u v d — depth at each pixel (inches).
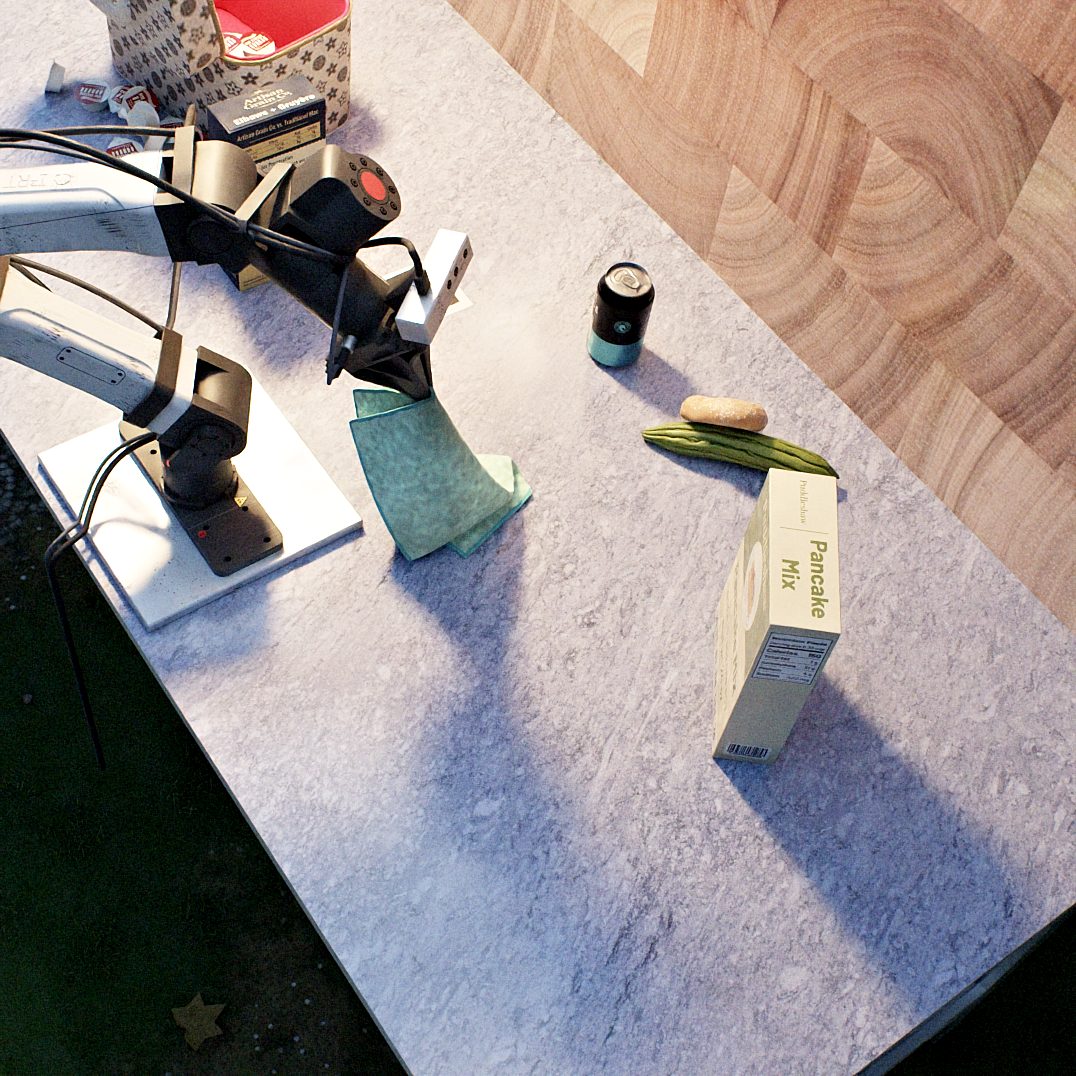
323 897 48.52
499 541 57.05
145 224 44.17
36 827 78.36
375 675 53.27
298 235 45.83
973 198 52.10
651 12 62.23
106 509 55.49
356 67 71.60
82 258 62.98
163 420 51.32
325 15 67.22
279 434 58.24
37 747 80.88
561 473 59.17
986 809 52.74
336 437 59.05
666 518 58.46
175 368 50.97
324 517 56.27
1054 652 56.77
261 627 53.90
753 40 57.87
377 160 68.14
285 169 45.08
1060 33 46.33
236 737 51.38
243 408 52.28
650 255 66.49
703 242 66.06
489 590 55.76
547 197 67.91
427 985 47.26
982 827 52.33
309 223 44.87
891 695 54.97
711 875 50.30
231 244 44.55
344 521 56.26
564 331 63.42
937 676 55.63
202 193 43.79
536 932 48.58
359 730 52.00
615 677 54.22
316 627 54.13
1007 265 52.12
